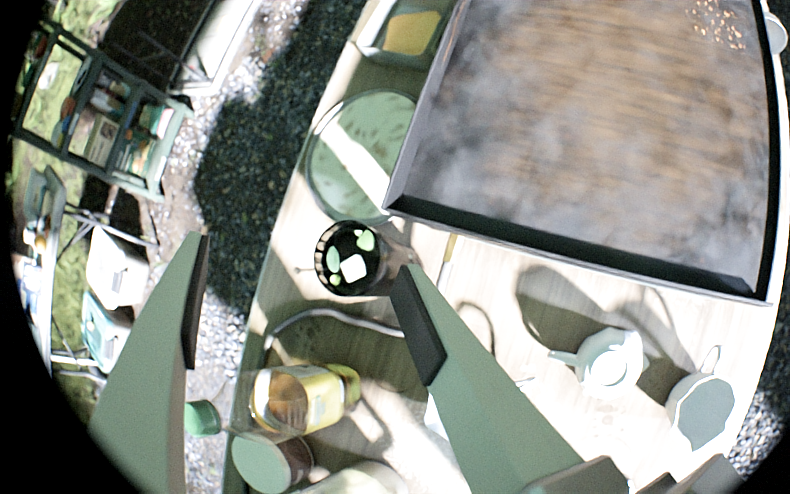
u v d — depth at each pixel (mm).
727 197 312
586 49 404
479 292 484
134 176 1667
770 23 402
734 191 311
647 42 384
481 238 355
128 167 1620
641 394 381
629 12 401
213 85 1864
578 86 394
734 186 312
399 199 414
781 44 397
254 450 409
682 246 316
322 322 533
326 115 638
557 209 365
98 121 1386
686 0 382
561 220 361
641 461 346
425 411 454
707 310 384
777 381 763
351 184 567
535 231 366
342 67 661
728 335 363
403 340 493
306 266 567
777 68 425
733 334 360
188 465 1298
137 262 1621
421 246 524
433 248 519
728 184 315
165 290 59
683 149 341
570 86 397
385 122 580
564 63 407
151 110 1729
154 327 50
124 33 2949
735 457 727
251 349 554
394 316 506
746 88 331
